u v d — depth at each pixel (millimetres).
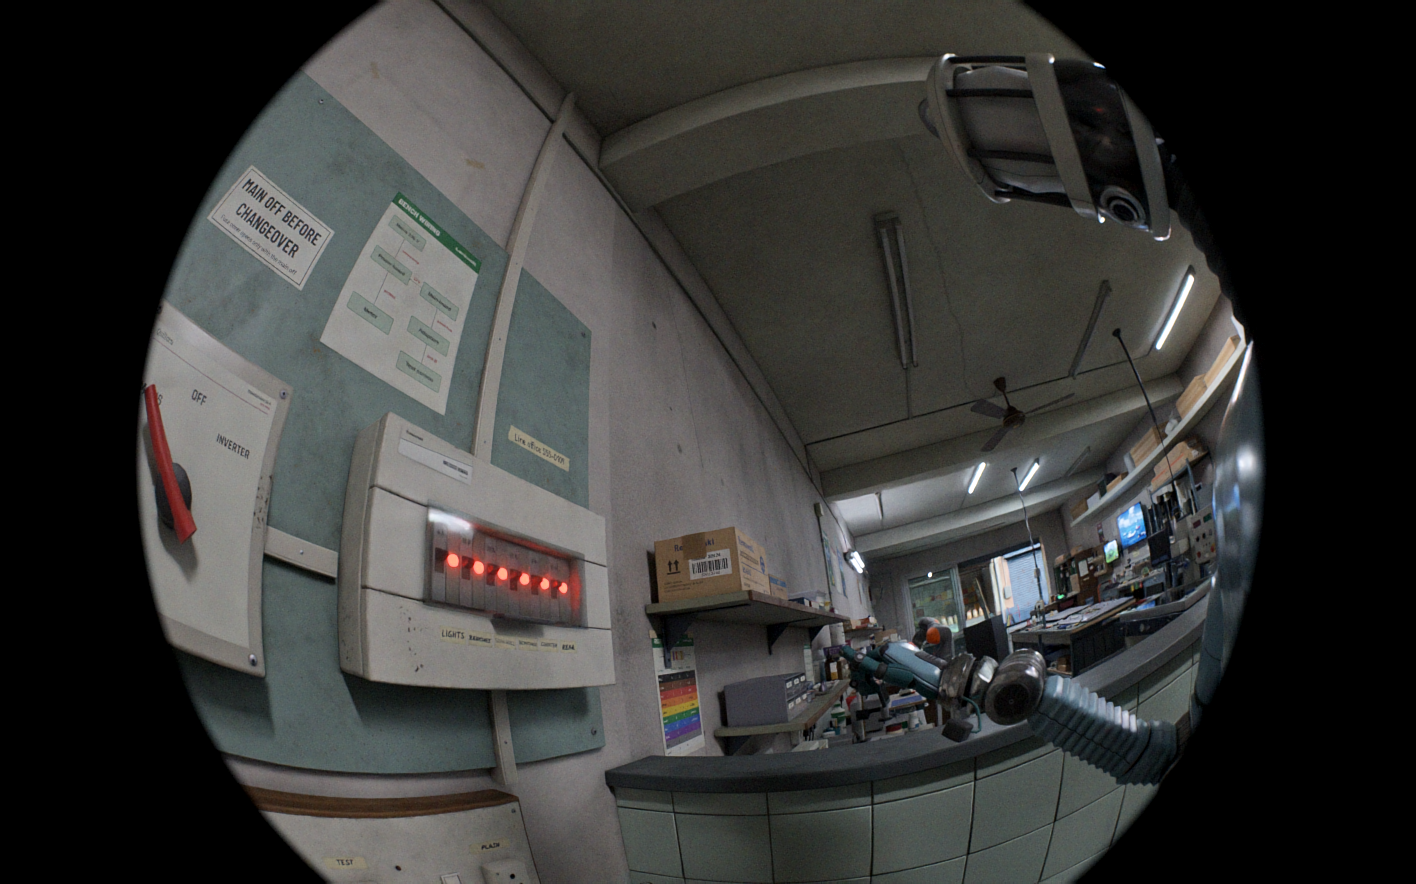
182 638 95
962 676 378
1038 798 361
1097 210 171
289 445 301
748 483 1881
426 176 535
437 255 541
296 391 314
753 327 2404
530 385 714
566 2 718
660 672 894
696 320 1771
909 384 3014
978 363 2814
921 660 422
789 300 2224
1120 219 151
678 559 940
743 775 561
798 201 1649
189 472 137
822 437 3699
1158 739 172
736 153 1194
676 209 1660
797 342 2549
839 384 2987
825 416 3379
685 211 1674
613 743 680
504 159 752
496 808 361
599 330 1019
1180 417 2776
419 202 502
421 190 504
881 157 1410
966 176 245
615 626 803
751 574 961
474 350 601
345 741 257
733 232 1799
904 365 2676
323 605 302
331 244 352
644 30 889
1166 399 2914
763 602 899
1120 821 229
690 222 1731
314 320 338
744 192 1601
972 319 2368
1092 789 310
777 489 2382
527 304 744
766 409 2605
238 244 208
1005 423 2897
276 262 272
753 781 544
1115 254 1616
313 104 243
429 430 498
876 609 9334
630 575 899
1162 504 3257
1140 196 119
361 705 298
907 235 1803
